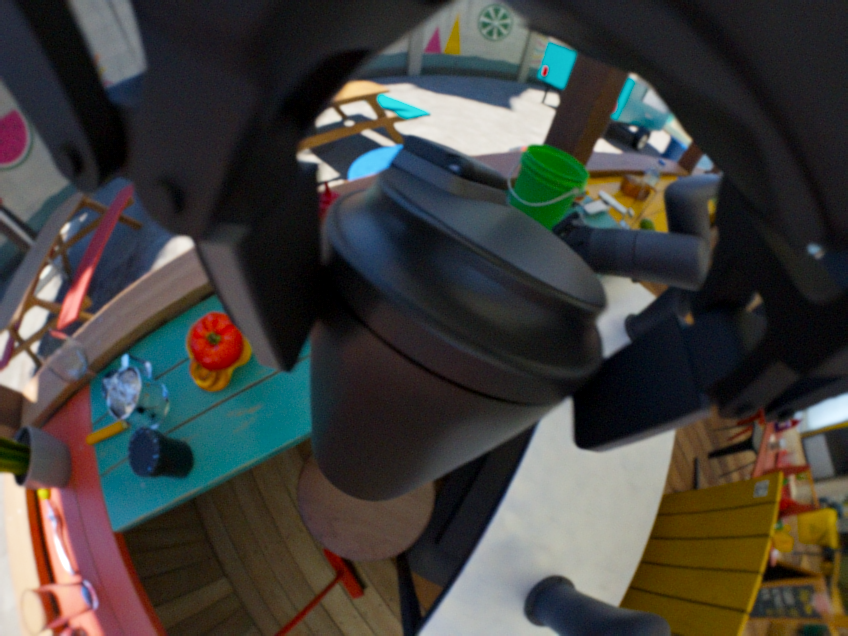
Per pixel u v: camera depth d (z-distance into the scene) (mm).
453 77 4208
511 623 419
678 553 520
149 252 1762
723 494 497
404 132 2654
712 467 1418
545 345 51
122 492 354
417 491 626
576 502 528
